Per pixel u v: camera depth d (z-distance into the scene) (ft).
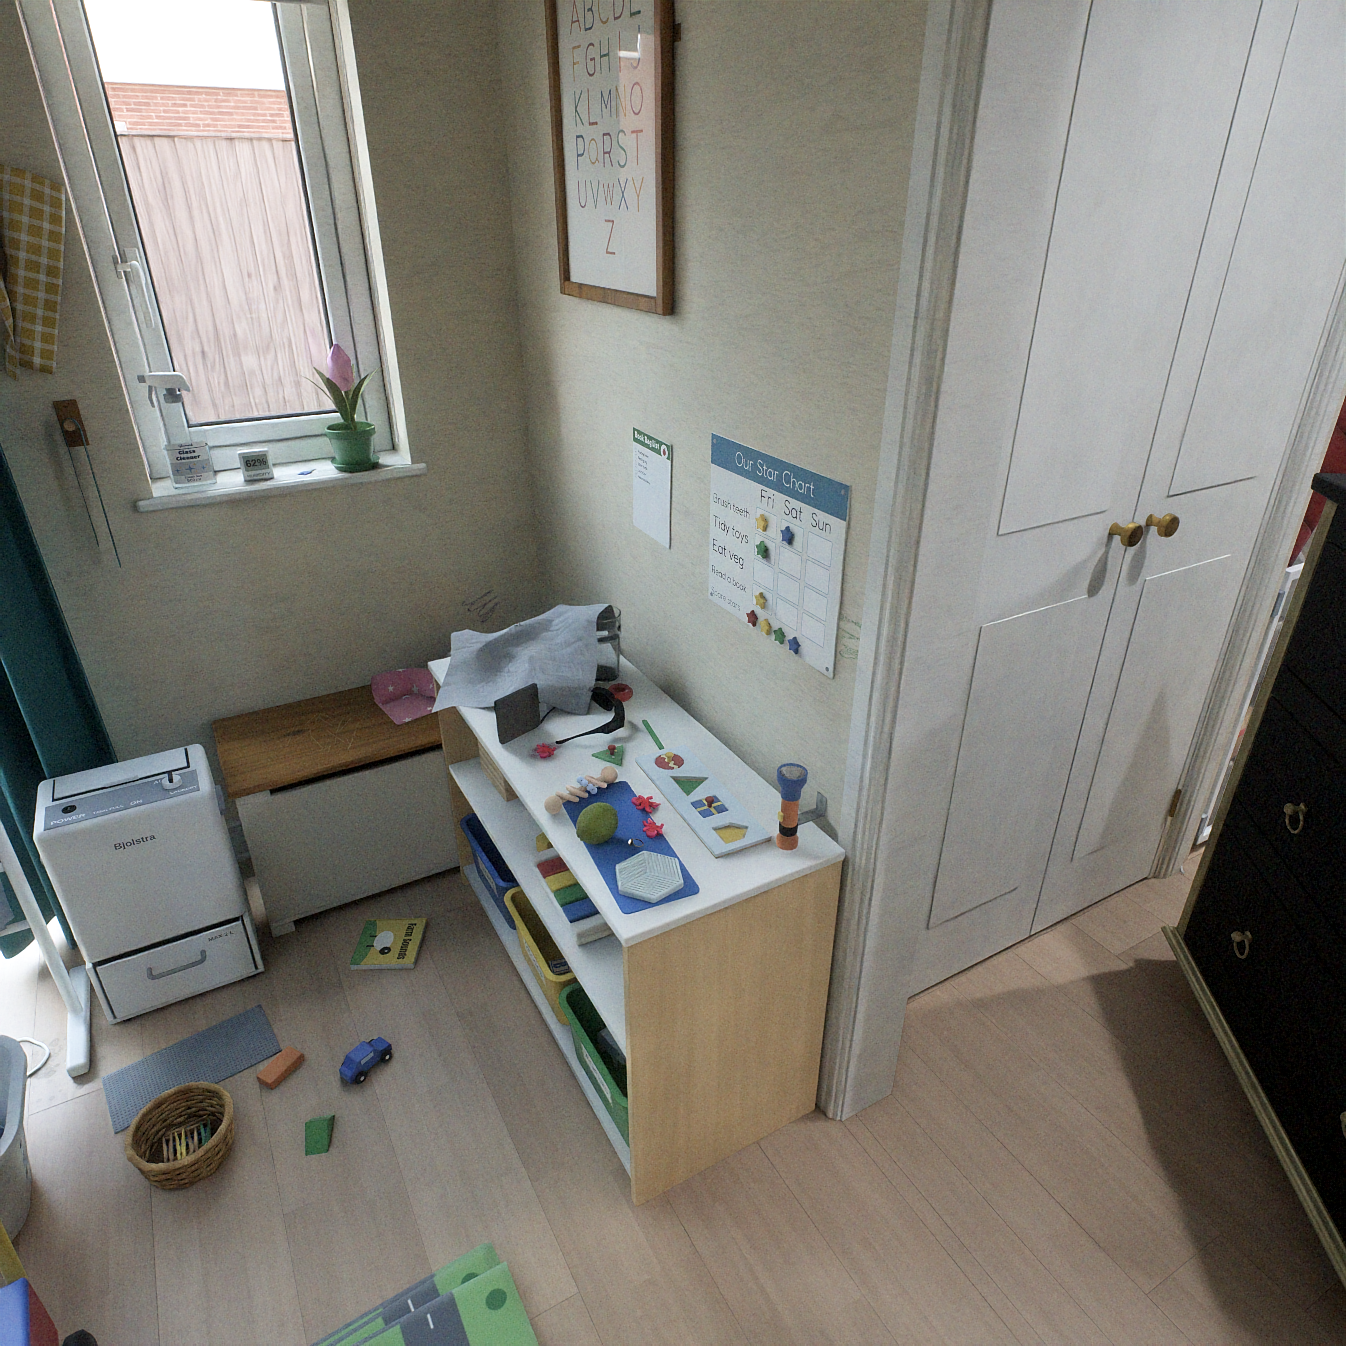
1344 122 4.742
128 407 6.019
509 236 6.748
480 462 7.354
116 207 5.981
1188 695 6.505
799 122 3.804
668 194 4.723
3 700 6.014
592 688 5.869
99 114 5.750
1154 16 3.850
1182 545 5.659
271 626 7.069
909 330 3.459
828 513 4.222
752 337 4.444
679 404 5.208
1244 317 5.004
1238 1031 5.619
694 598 5.598
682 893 4.317
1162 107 4.082
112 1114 5.544
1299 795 5.124
